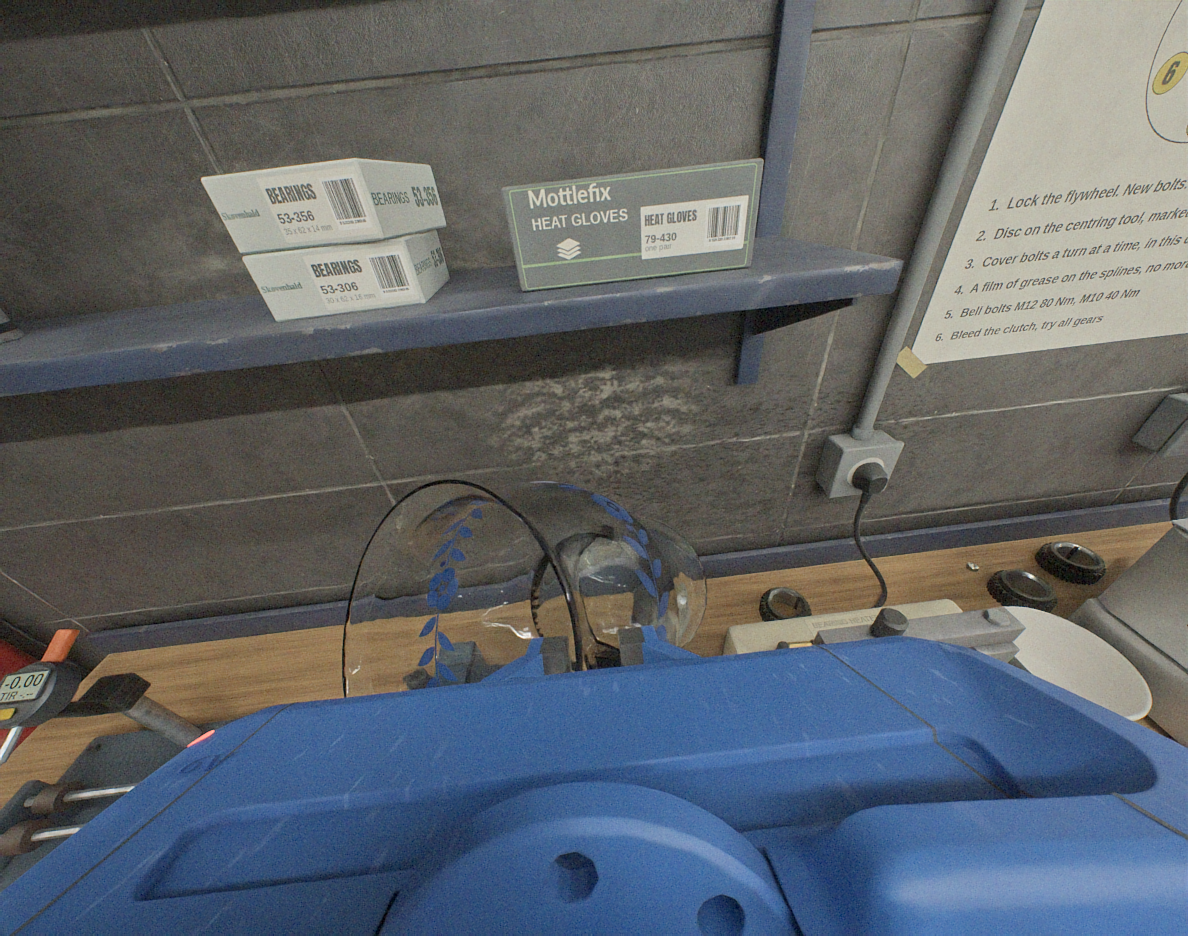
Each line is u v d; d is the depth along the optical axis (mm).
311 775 80
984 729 73
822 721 80
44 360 239
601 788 53
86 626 663
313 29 299
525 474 555
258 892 57
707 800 67
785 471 590
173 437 480
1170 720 439
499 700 99
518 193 237
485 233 384
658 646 137
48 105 311
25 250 363
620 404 503
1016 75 347
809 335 471
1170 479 669
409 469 534
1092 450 615
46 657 401
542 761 77
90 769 507
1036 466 626
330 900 55
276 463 513
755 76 335
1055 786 59
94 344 259
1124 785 54
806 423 543
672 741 79
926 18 323
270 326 255
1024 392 542
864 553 608
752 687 94
